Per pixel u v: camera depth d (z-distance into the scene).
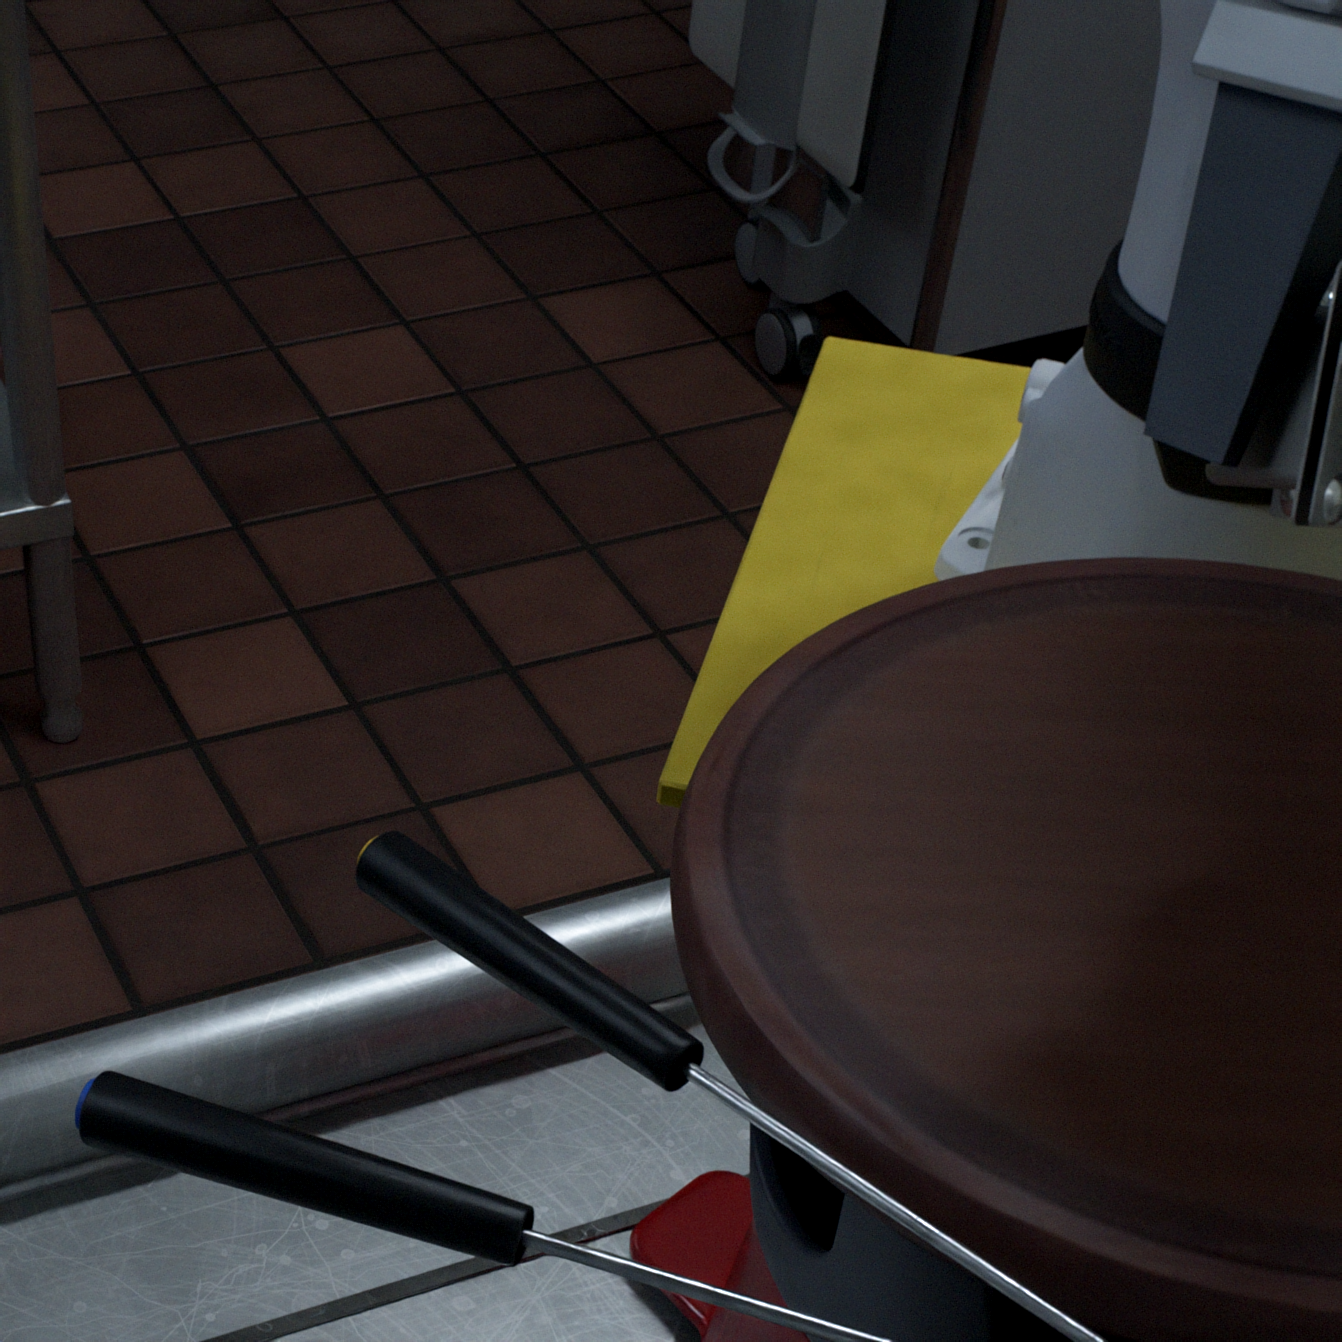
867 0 2.321
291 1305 0.675
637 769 2.227
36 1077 0.687
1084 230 2.527
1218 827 0.502
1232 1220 0.428
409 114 3.146
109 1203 0.700
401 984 0.717
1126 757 0.518
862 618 0.552
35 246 1.908
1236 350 0.412
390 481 2.554
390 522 2.500
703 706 0.954
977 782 0.511
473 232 2.934
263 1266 0.684
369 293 2.825
